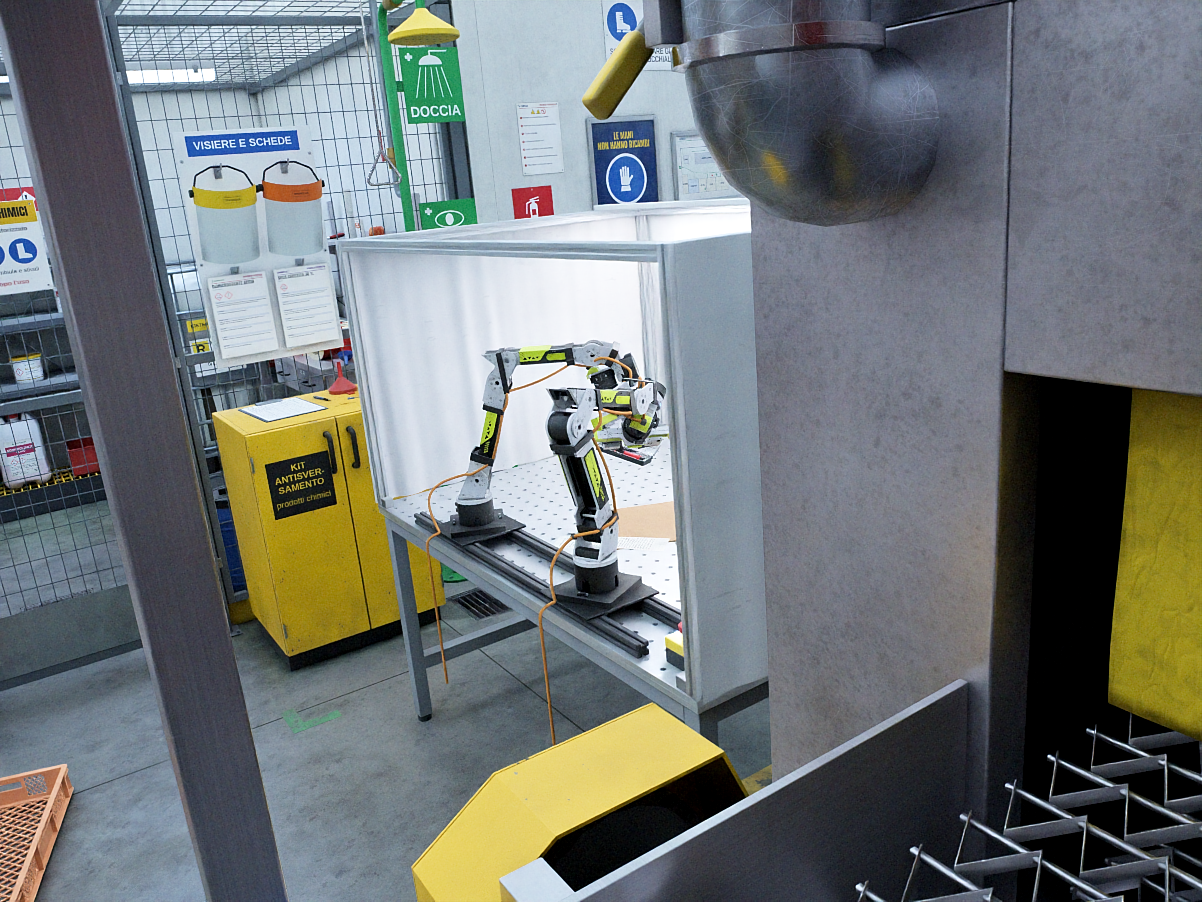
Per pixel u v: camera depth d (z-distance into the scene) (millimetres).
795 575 846
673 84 4414
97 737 3076
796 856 629
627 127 4313
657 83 4364
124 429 337
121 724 3143
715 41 563
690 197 4584
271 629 3480
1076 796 620
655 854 557
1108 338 562
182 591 359
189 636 364
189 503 355
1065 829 598
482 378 2970
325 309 3646
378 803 2615
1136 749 662
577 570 1975
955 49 603
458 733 2919
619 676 1859
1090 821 897
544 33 4004
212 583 365
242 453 3203
